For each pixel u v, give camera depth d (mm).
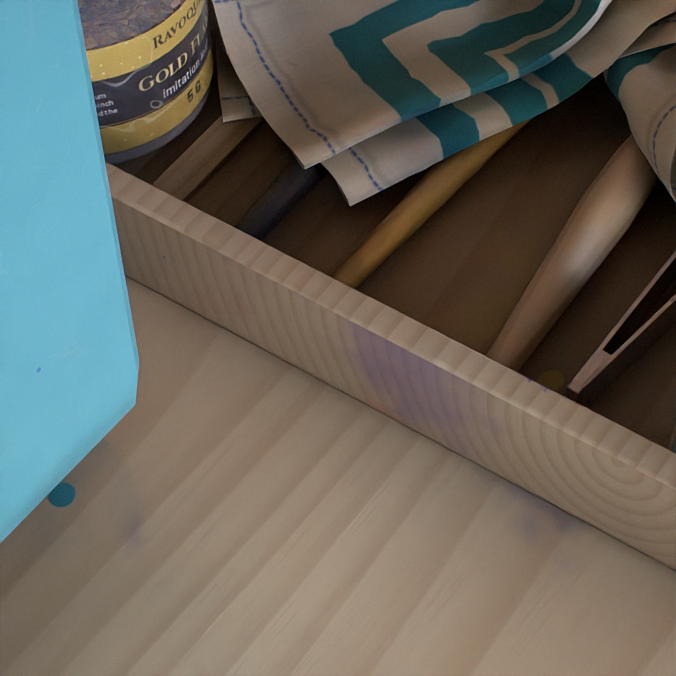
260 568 427
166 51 477
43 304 361
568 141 500
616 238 470
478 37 498
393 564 427
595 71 489
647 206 486
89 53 464
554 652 413
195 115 509
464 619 418
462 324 464
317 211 487
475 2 507
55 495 441
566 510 430
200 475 443
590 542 430
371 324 426
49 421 383
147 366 463
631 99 480
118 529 434
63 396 383
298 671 411
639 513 412
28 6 315
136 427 452
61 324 370
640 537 418
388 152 480
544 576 424
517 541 430
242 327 458
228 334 468
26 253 349
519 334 448
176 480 442
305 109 490
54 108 335
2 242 341
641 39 490
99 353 387
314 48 504
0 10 310
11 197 337
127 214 454
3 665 414
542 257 476
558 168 494
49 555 431
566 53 497
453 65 490
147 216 449
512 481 435
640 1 494
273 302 442
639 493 407
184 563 429
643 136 474
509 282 471
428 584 424
